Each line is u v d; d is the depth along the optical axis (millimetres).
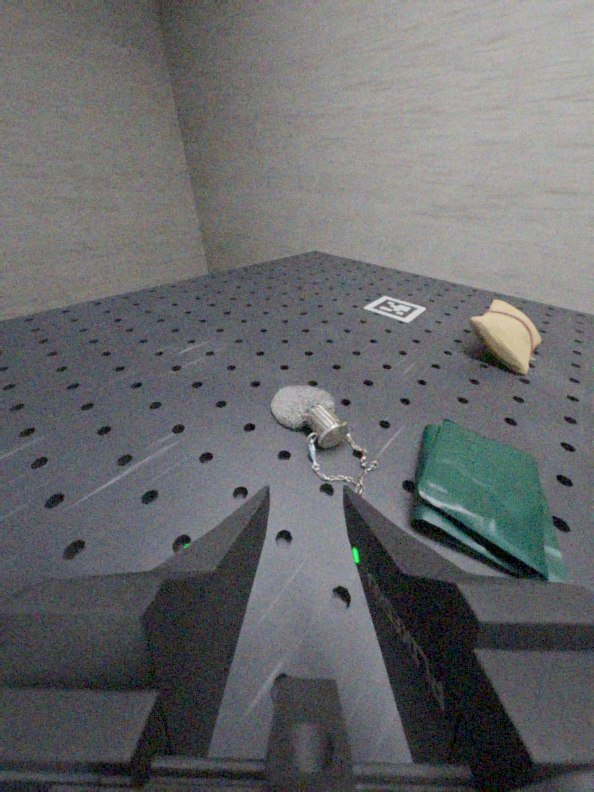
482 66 581
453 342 407
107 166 1170
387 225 871
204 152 1262
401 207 819
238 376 320
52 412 263
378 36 668
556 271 658
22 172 1007
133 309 462
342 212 952
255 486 208
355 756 113
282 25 796
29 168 1014
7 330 389
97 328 403
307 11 740
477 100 610
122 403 277
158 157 1286
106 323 417
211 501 198
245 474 216
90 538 175
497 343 339
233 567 75
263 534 104
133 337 386
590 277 625
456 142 667
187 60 1078
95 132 1096
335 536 181
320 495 204
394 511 197
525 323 353
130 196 1278
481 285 777
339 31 714
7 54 871
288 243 1188
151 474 214
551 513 199
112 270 1365
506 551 170
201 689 59
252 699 124
